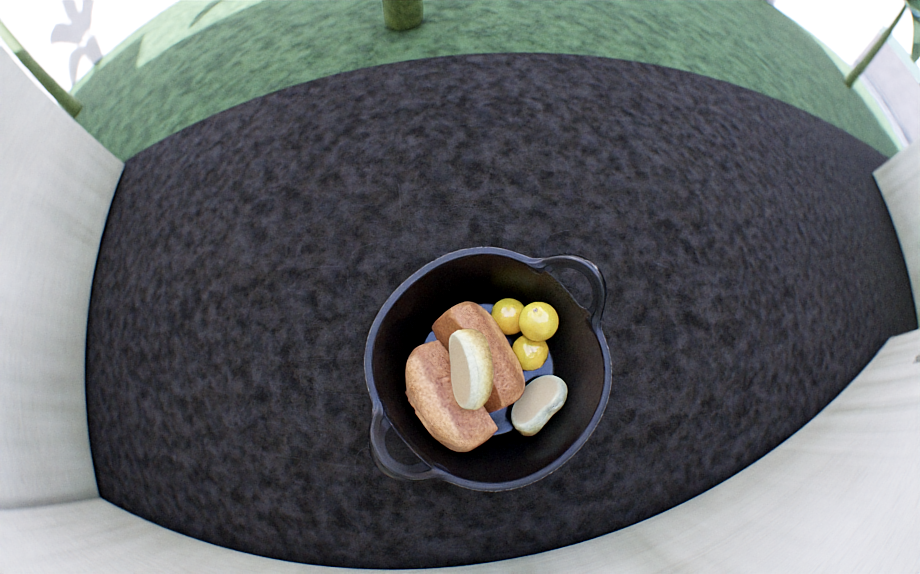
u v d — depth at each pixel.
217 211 0.794
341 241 0.758
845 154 0.984
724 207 0.797
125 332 0.682
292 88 0.938
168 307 0.708
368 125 0.865
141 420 0.606
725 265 0.741
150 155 0.895
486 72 0.934
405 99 0.895
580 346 0.578
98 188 0.733
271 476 0.594
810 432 0.512
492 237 0.758
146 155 0.898
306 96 0.919
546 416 0.553
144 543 0.369
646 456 0.607
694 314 0.702
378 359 0.542
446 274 0.596
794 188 0.843
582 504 0.581
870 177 0.963
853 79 1.392
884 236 0.814
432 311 0.649
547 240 0.757
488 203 0.785
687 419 0.627
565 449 0.484
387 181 0.805
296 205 0.790
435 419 0.500
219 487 0.573
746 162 0.861
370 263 0.741
